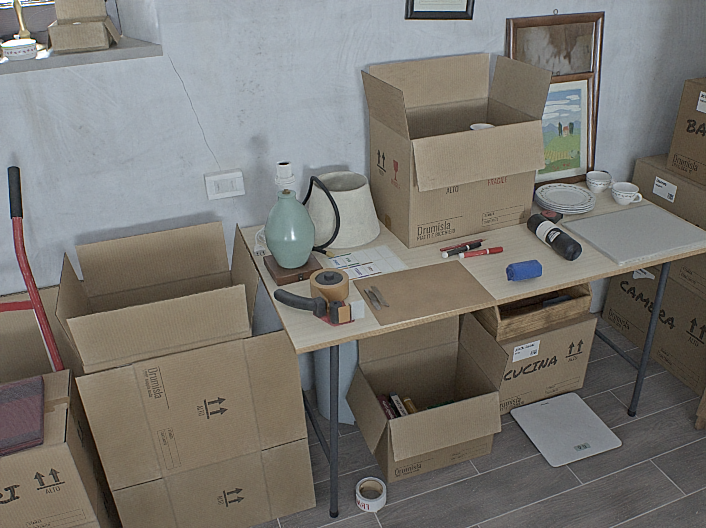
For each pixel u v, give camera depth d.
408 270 1.760
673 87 2.408
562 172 2.256
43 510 1.530
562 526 1.891
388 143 1.846
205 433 1.742
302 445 1.876
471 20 1.978
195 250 1.896
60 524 1.570
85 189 1.808
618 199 2.089
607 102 2.326
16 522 1.519
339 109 1.966
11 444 1.412
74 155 1.752
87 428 1.744
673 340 2.444
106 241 1.796
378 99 1.811
